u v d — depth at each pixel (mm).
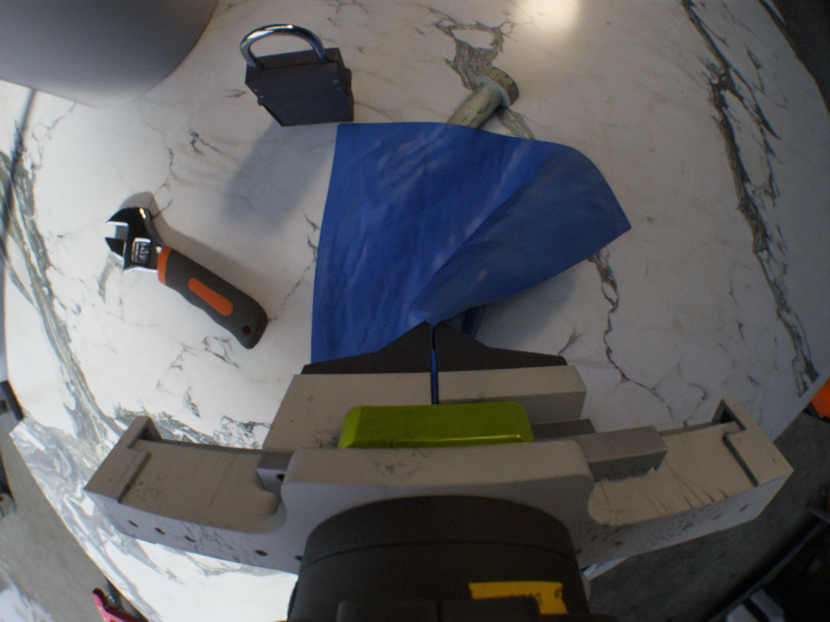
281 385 319
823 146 296
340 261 300
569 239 205
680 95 290
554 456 57
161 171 291
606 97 291
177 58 266
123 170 288
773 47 277
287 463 73
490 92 263
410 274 305
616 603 1236
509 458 58
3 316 302
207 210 297
